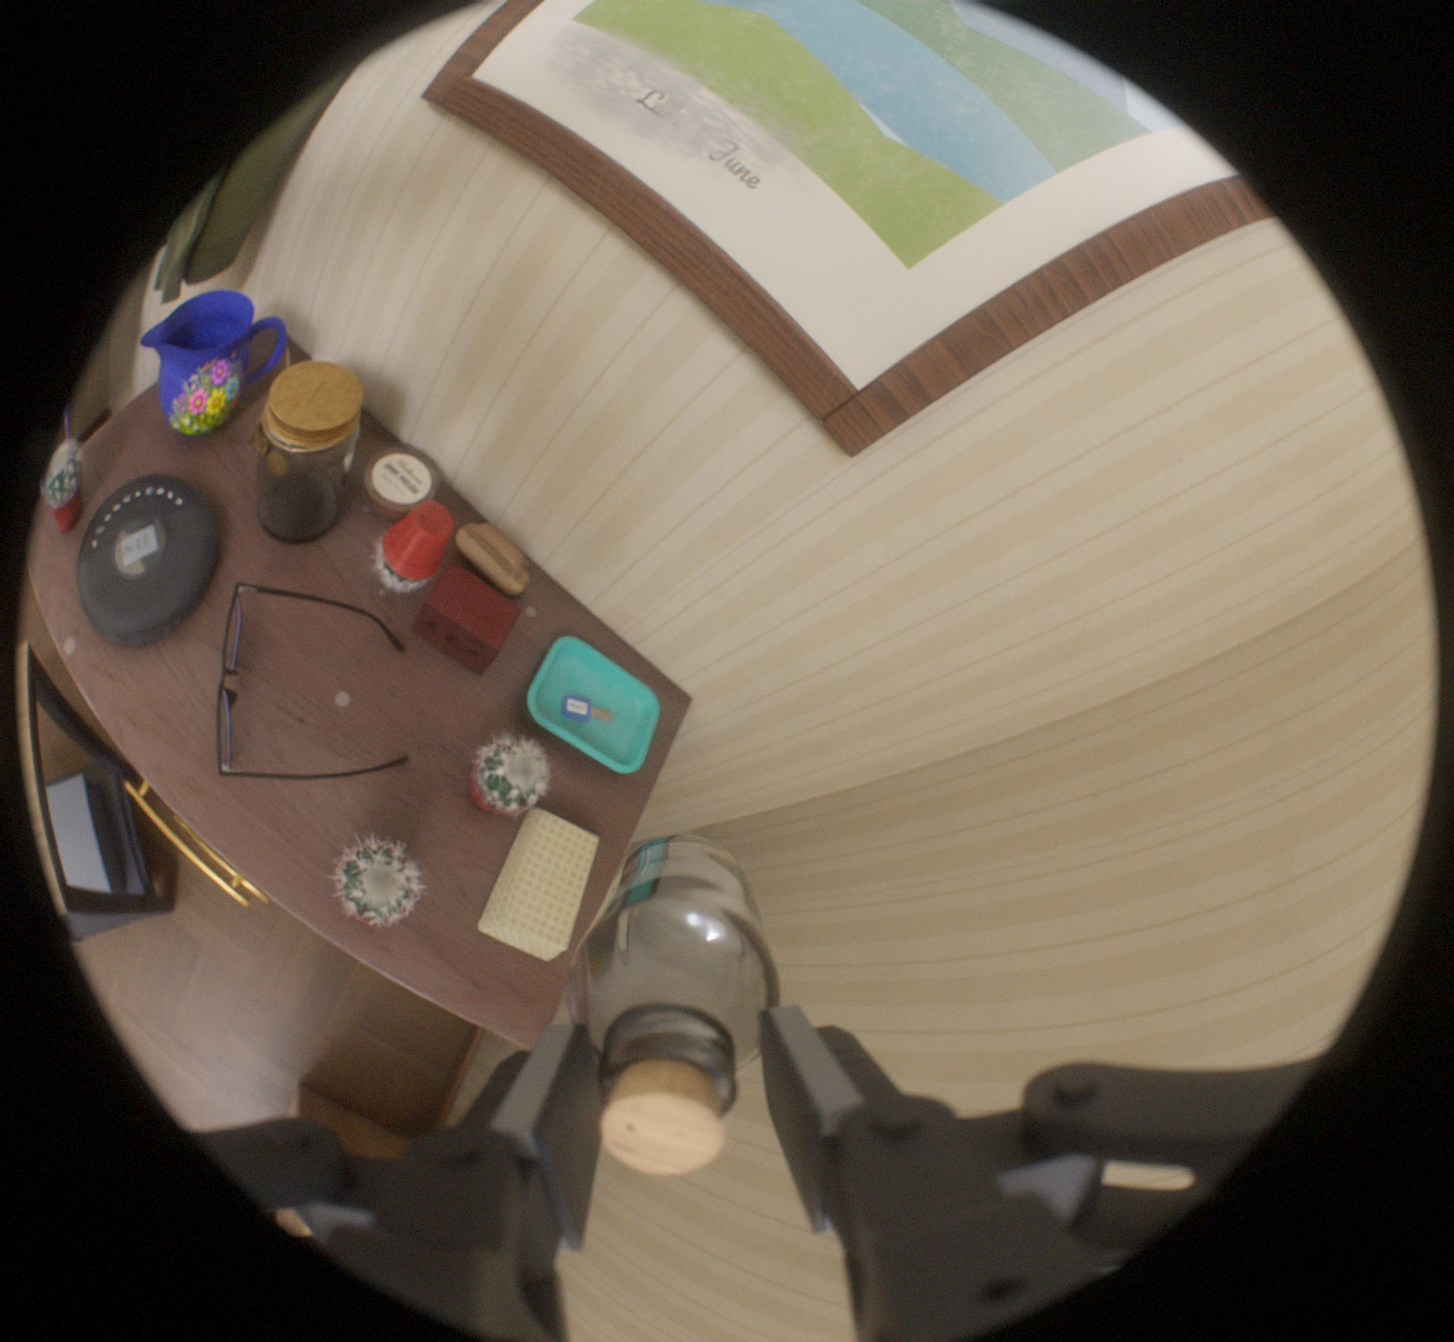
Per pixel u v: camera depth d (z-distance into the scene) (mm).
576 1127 54
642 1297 264
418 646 410
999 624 422
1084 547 347
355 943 290
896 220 229
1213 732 324
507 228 287
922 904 458
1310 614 277
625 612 546
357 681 362
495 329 353
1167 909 277
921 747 561
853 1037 69
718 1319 214
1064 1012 289
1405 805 121
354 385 289
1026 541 362
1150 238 167
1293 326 151
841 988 454
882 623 461
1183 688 371
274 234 282
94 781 429
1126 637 385
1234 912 230
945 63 137
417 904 334
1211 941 232
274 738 300
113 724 199
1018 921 372
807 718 581
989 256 226
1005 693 473
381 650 385
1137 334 228
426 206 274
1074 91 115
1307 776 228
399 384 409
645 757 534
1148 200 153
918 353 278
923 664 480
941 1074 322
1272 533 264
